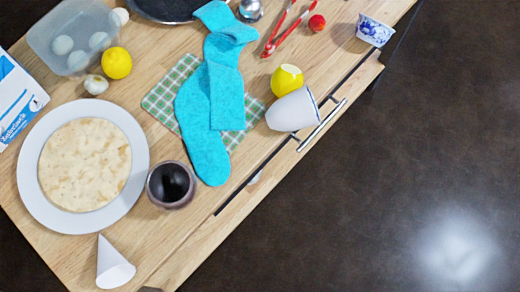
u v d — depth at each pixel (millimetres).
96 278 775
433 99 1785
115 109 860
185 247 1364
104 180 811
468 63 1847
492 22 1926
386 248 1582
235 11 967
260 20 960
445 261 1565
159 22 931
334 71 919
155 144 862
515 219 1616
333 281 1543
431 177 1673
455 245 1585
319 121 850
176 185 815
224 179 833
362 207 1633
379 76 1660
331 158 1696
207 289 1531
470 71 1833
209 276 1546
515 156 1704
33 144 836
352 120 1749
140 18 960
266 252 1577
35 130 844
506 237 1592
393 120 1751
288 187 1657
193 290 1529
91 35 946
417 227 1608
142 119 880
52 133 848
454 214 1624
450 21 1919
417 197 1647
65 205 792
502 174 1678
